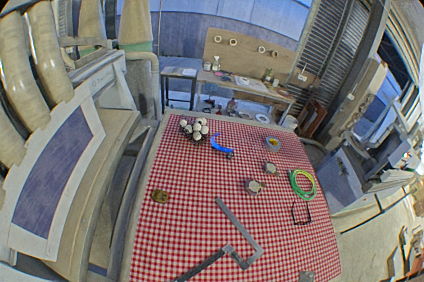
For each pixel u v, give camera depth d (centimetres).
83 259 39.6
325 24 150.3
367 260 108.3
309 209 78.7
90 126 50.8
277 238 64.6
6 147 10.0
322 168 204.8
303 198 82.7
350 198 138.0
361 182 125.2
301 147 120.1
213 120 121.0
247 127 123.2
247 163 96.3
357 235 144.8
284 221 71.8
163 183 76.0
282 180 91.5
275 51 193.9
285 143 118.9
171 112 119.0
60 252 33.4
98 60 73.0
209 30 179.3
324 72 214.9
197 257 54.1
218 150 96.8
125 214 67.9
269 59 210.7
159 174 79.1
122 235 59.8
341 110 214.3
